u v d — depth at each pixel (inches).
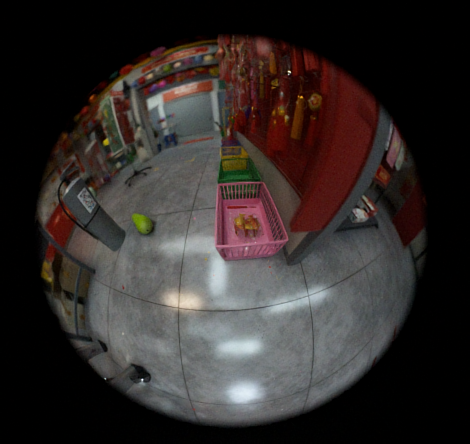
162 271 19.55
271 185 24.41
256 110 9.82
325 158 3.97
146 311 14.28
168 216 28.50
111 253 21.70
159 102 95.46
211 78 73.15
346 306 11.69
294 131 8.59
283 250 20.99
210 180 37.90
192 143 93.41
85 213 10.58
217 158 52.38
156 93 72.09
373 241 18.74
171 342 11.31
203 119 159.03
